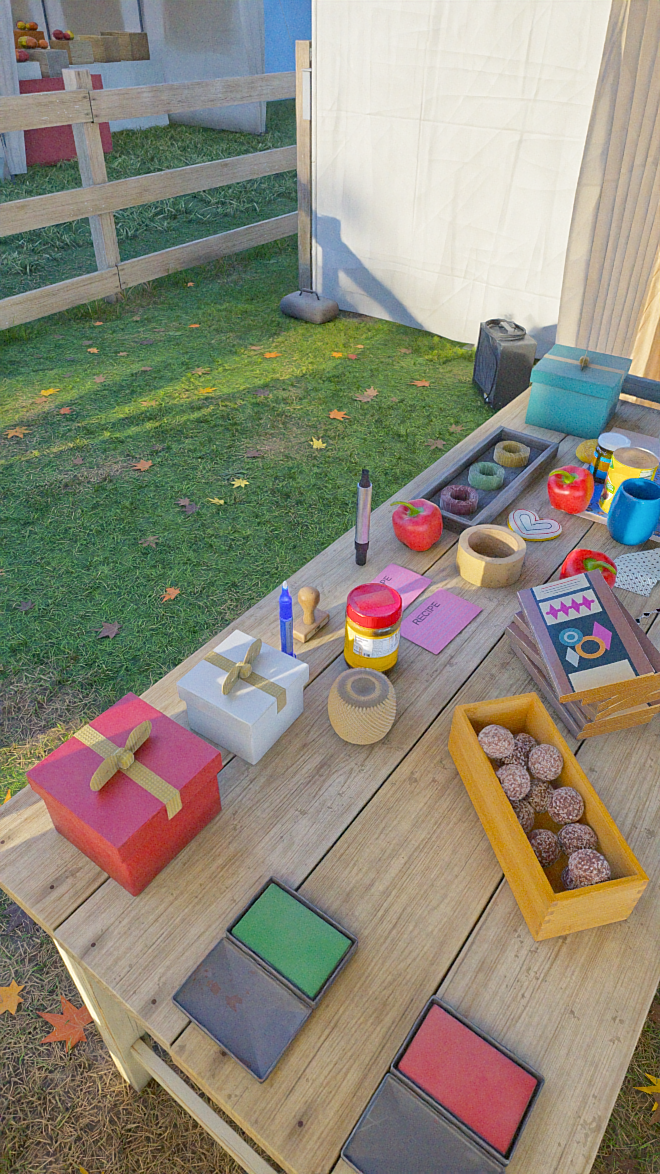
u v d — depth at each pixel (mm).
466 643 1029
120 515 2611
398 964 688
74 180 6946
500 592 1118
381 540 1219
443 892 744
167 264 4524
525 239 3423
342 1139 583
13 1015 1337
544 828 789
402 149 3565
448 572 1154
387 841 788
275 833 794
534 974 682
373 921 720
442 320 3902
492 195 3413
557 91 3038
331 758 872
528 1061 627
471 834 796
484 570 1107
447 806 823
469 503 1256
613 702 854
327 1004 661
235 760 868
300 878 754
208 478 2809
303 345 3880
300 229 4306
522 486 1335
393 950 698
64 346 3792
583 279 1895
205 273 4841
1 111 3398
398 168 3627
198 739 763
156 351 3791
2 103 3388
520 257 3480
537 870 680
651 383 1594
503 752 783
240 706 825
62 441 3008
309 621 1027
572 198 3217
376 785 843
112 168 7293
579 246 1828
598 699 845
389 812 816
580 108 3022
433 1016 640
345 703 852
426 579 1136
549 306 3518
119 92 3831
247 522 2578
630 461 1230
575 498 1241
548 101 3078
